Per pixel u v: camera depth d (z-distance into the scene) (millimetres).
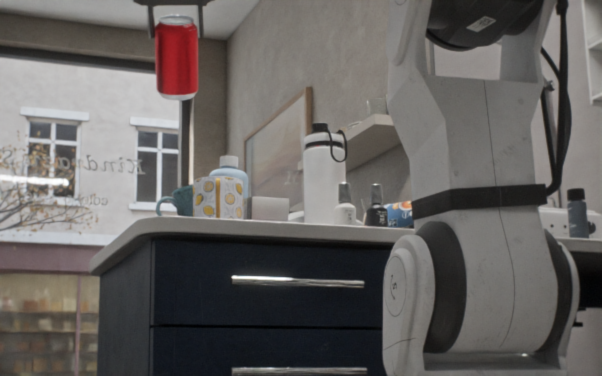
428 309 940
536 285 950
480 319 939
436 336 955
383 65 3458
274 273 1327
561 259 969
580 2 2383
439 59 3060
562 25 1034
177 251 1283
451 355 1039
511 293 942
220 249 1305
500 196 979
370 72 3563
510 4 993
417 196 1067
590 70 2224
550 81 2148
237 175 1666
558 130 1009
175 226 1266
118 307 1498
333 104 3890
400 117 1079
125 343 1423
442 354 1042
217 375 1266
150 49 5321
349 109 3729
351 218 1406
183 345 1258
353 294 1364
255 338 1297
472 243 952
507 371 978
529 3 998
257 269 1319
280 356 1304
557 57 2459
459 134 998
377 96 3490
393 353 984
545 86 2148
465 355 1043
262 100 4789
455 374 962
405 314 958
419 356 961
